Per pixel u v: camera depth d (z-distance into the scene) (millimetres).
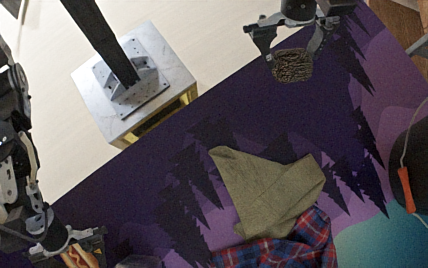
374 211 553
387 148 586
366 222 548
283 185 557
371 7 1025
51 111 1409
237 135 594
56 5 1577
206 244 543
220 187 570
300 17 377
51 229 334
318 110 606
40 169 1336
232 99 611
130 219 553
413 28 1010
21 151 338
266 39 417
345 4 275
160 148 587
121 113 908
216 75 1451
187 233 548
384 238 538
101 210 556
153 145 589
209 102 609
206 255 538
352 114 605
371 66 633
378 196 561
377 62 636
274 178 562
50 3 1584
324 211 557
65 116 1402
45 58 1484
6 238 241
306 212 533
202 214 557
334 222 551
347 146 588
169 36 1503
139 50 957
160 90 924
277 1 1562
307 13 371
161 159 582
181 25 1519
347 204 559
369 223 548
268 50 438
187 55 1476
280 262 530
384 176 571
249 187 562
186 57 1474
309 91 616
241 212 547
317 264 514
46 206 345
